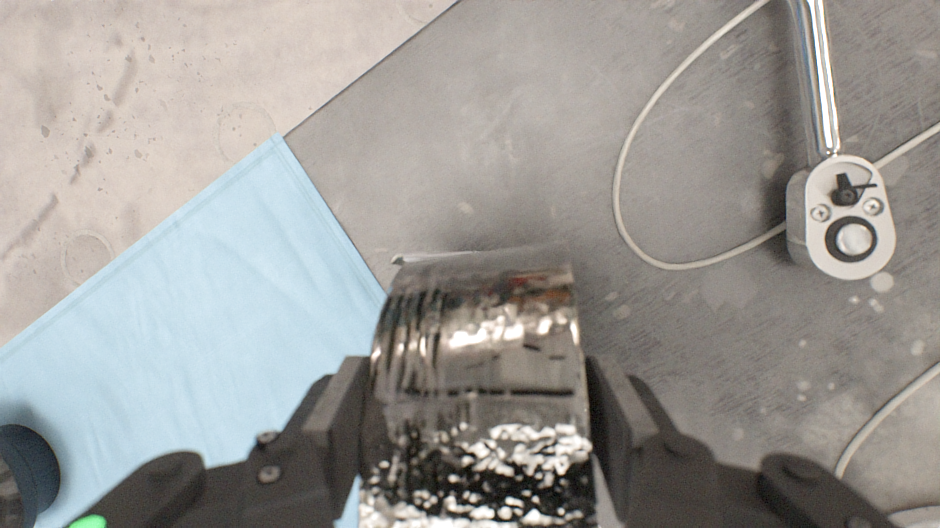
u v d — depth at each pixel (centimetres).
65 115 112.4
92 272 114.9
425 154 23.5
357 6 100.0
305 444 9.3
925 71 20.0
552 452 11.1
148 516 7.6
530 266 14.3
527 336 12.5
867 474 21.7
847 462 21.5
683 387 22.6
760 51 20.9
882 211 18.1
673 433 9.5
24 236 117.0
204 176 108.5
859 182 18.5
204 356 26.1
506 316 13.0
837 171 18.6
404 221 23.9
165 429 26.9
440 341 12.8
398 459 11.6
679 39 21.3
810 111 18.9
